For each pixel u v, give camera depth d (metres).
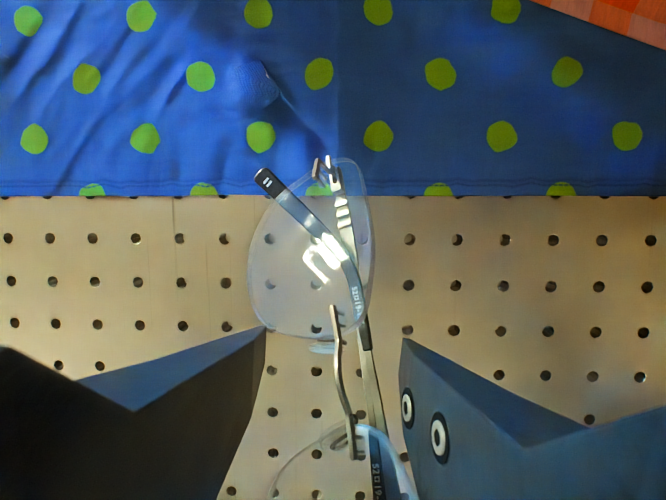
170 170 0.243
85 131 0.243
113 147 0.243
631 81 0.224
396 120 0.233
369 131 0.233
